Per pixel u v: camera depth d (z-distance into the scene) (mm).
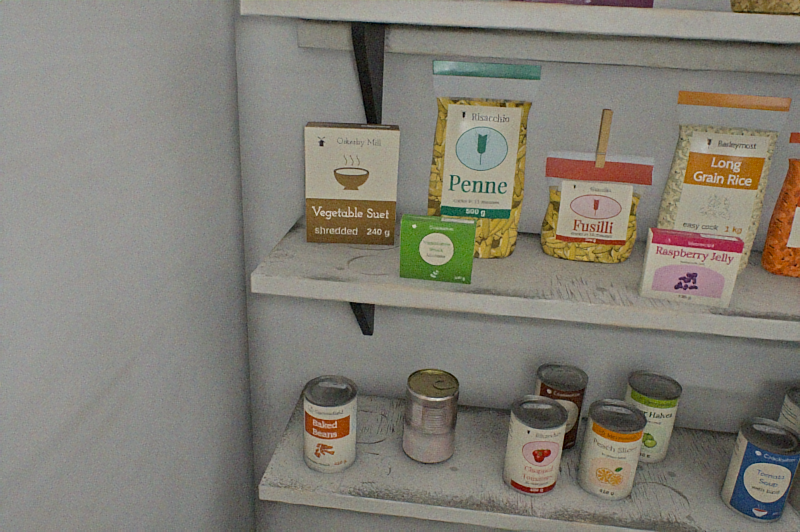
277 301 1015
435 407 865
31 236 490
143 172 654
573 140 876
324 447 860
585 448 859
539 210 916
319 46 849
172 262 739
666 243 701
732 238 696
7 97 452
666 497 862
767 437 816
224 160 875
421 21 618
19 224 475
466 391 1036
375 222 837
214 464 936
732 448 969
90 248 570
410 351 1021
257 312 1026
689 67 809
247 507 1122
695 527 813
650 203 895
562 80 850
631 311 701
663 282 717
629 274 791
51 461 539
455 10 611
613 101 852
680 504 850
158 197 691
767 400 983
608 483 843
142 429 700
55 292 525
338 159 805
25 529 512
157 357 722
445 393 875
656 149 868
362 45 690
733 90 831
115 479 650
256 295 1016
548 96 859
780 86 824
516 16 607
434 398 862
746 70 803
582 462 869
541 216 919
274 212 962
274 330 1035
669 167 875
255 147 929
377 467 891
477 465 905
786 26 585
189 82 744
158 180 688
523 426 823
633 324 706
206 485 911
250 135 924
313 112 902
